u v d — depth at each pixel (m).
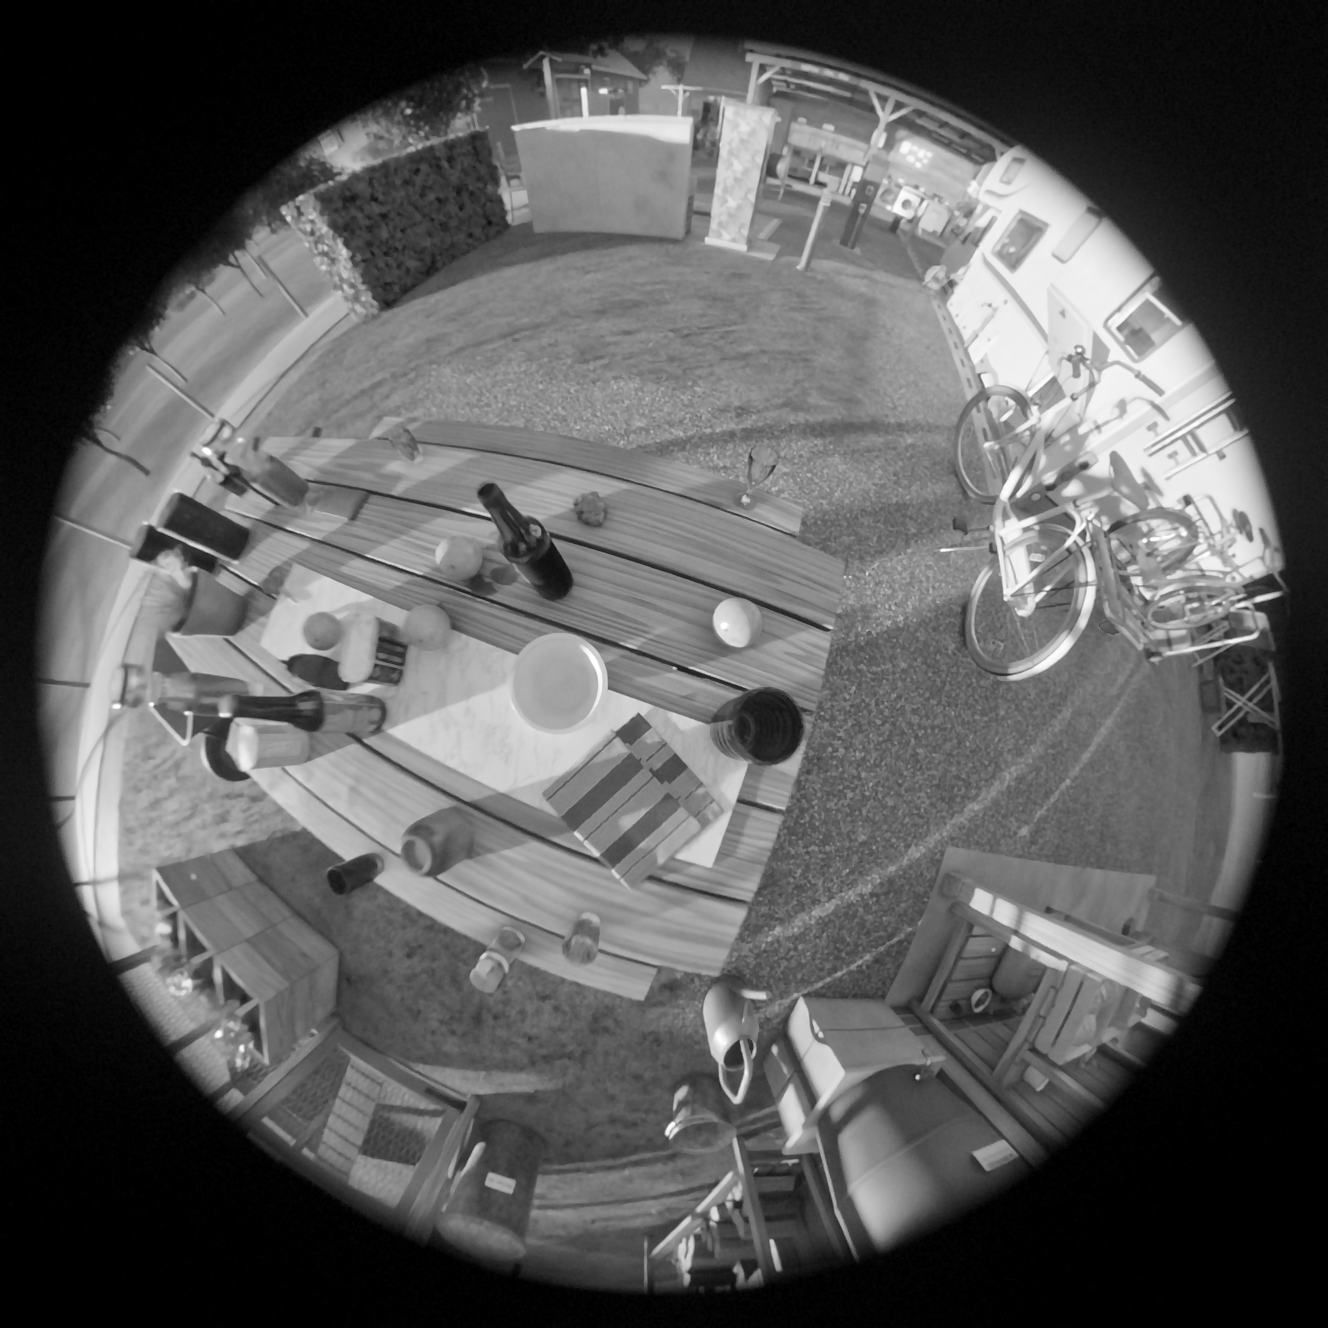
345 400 1.444
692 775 0.413
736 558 0.477
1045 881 1.060
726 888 0.391
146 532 0.247
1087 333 0.568
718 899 0.389
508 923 0.617
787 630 0.460
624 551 0.471
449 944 0.955
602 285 1.738
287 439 0.513
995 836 1.115
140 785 0.850
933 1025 0.766
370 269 1.313
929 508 1.425
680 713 0.432
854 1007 0.900
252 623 0.421
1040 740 1.215
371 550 0.458
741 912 0.384
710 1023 0.830
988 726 1.216
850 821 1.121
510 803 0.400
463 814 0.392
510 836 0.391
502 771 0.404
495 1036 0.874
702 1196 0.643
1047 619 1.360
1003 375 1.557
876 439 1.497
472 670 0.427
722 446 1.408
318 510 0.464
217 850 0.874
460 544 0.394
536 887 0.379
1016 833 1.118
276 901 0.866
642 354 1.539
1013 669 0.923
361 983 0.861
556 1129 0.759
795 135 2.786
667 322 1.629
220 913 0.596
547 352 1.528
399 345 1.577
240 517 0.466
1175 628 1.044
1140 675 1.366
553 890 0.380
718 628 0.408
